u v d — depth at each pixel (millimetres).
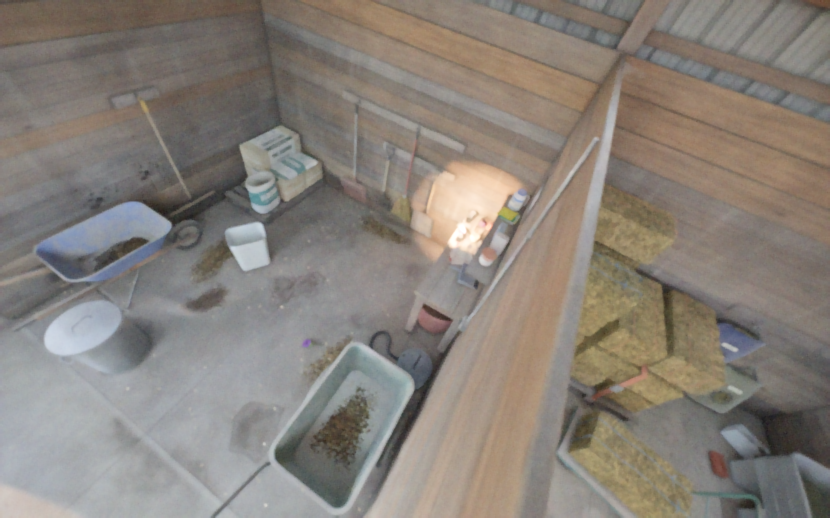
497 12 2433
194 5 2917
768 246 2507
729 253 2681
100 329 2405
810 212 2252
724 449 3274
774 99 2141
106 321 2451
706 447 3254
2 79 2151
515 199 3075
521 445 457
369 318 3529
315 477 2334
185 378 2814
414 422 2411
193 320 3164
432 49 2848
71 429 2445
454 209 3922
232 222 4079
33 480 2227
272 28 3584
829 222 2234
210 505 2306
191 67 3151
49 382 2616
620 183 2764
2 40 2072
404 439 2475
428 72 3000
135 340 2704
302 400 2867
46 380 2622
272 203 4110
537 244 1299
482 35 2581
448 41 2738
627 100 2373
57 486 2229
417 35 2836
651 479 2453
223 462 2479
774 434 3389
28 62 2214
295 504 2393
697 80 2116
